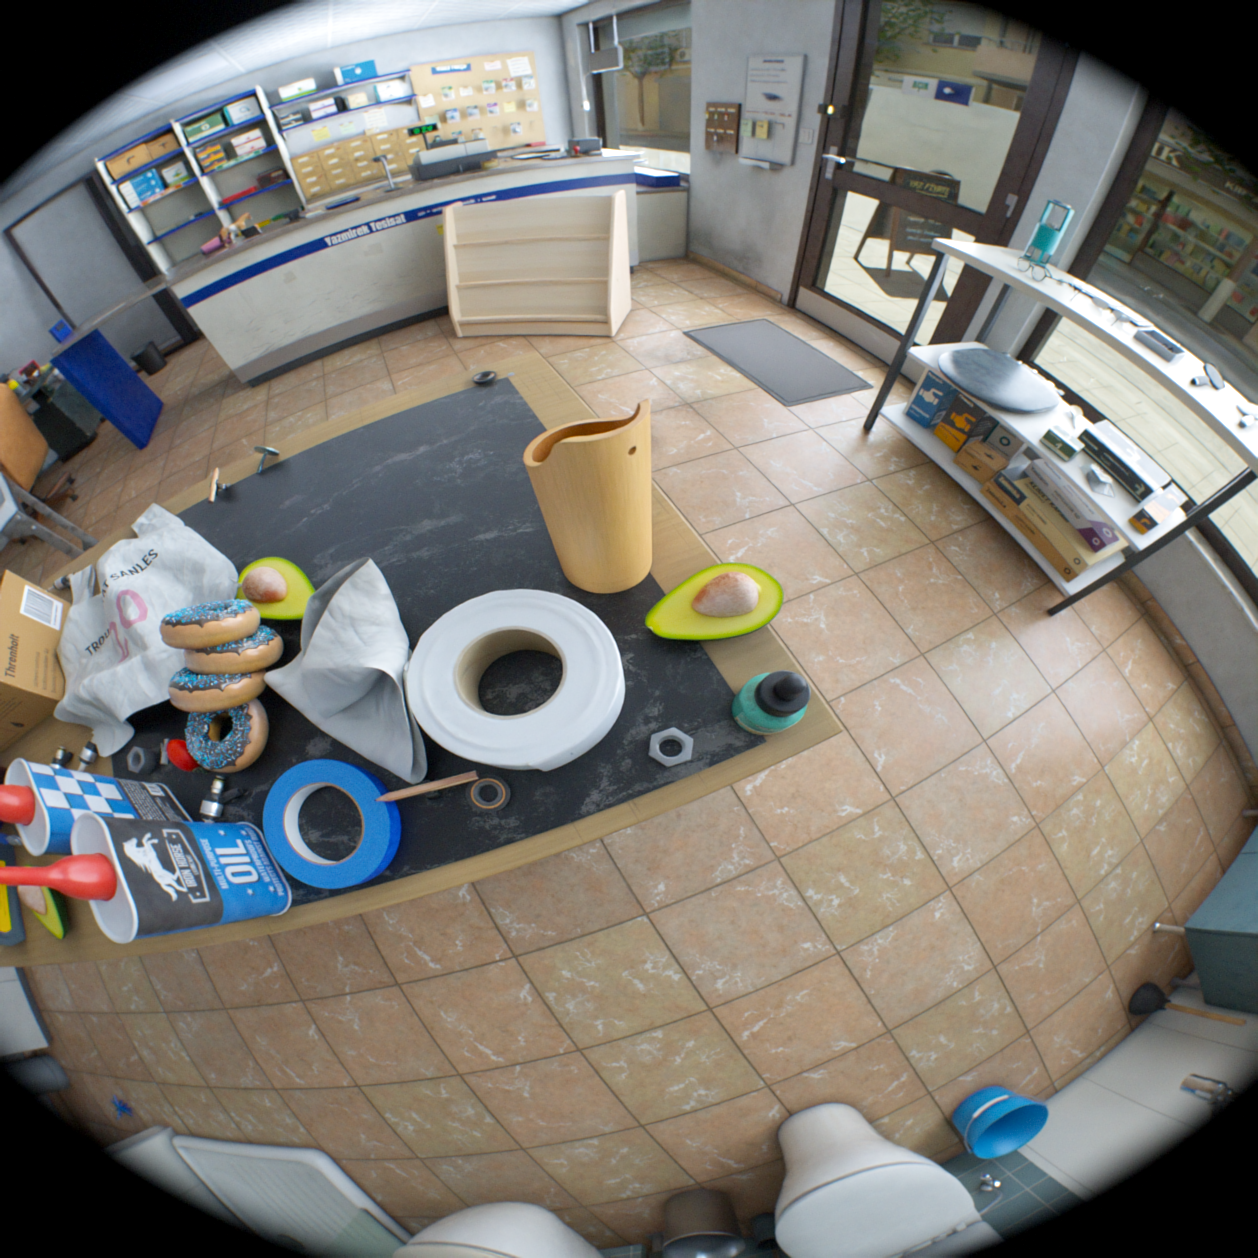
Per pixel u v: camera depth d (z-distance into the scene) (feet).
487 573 1.474
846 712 3.962
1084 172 1.811
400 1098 2.352
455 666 1.152
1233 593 3.049
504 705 1.283
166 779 1.168
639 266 8.228
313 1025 2.664
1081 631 4.208
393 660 1.122
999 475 4.293
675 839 3.546
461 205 5.156
